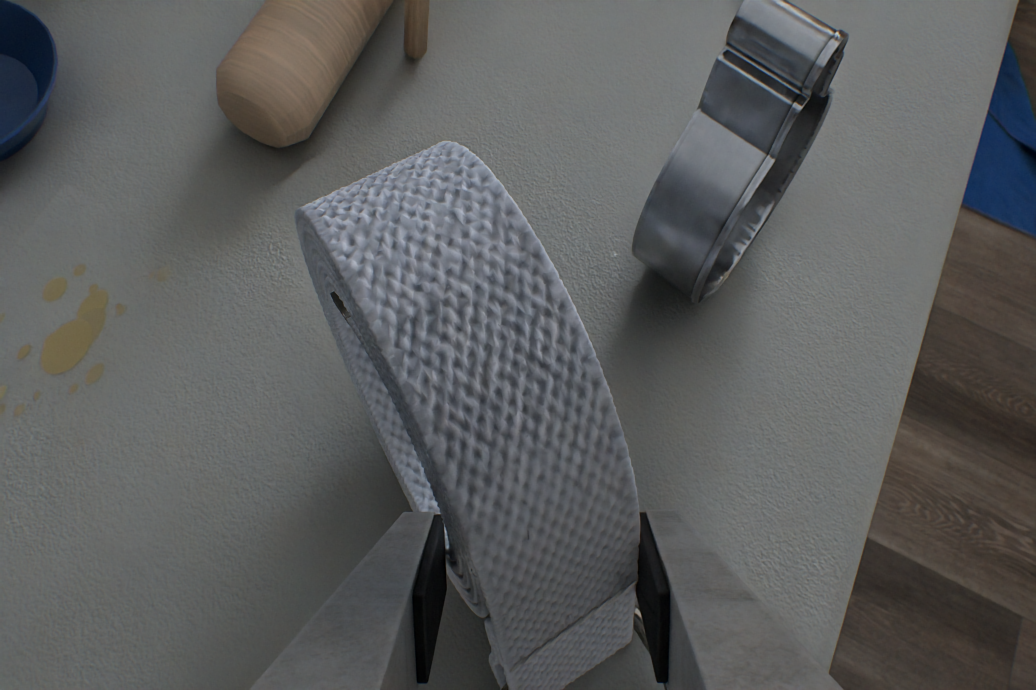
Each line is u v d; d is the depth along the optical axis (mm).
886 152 263
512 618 147
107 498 208
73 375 220
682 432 222
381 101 261
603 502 142
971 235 1154
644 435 221
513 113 262
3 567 200
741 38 177
